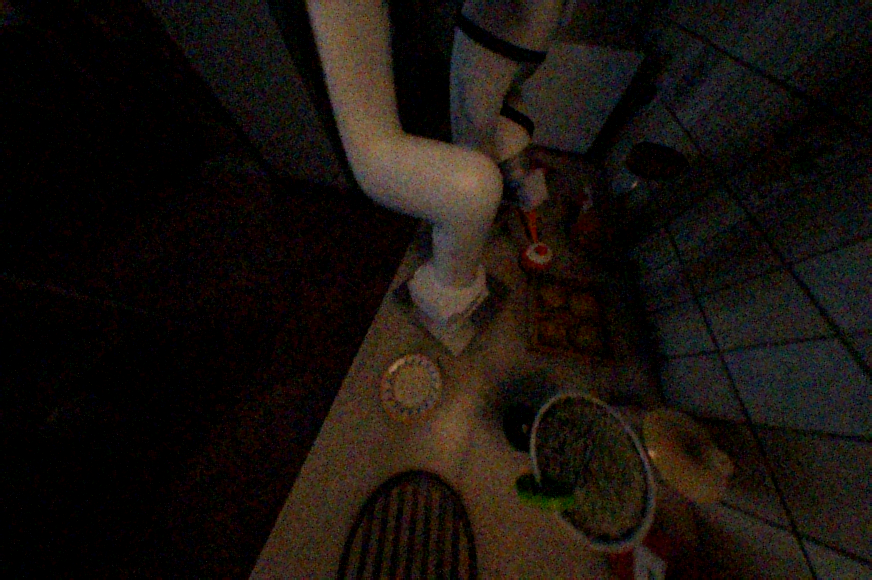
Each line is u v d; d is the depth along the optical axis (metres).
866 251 0.204
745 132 0.331
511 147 0.288
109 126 1.673
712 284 0.325
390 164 0.179
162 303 1.317
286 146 1.629
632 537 0.153
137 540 0.813
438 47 3.123
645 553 0.214
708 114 0.401
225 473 0.924
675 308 0.371
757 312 0.268
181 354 1.077
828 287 0.220
